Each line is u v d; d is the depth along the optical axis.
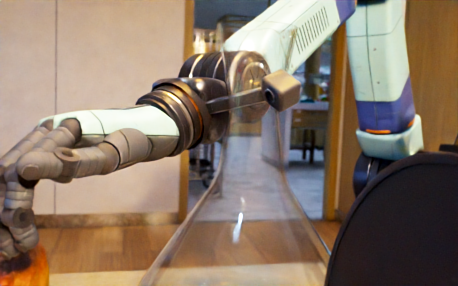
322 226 4.132
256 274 0.587
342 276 0.260
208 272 0.587
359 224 0.252
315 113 6.722
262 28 0.533
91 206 3.840
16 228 0.307
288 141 6.639
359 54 0.789
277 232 3.910
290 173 6.571
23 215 0.307
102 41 3.741
